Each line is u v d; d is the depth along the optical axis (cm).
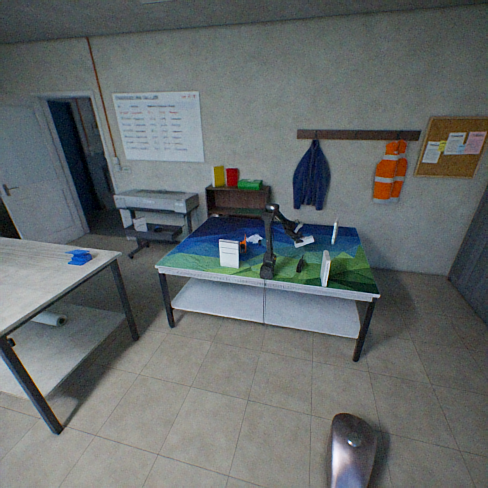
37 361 174.8
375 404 178.1
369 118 268.4
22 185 341.8
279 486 138.0
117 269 194.6
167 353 217.1
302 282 187.9
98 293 293.2
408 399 181.3
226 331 240.0
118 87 314.4
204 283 270.5
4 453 151.8
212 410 174.3
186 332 238.8
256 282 190.5
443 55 232.9
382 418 169.6
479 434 161.1
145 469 144.7
